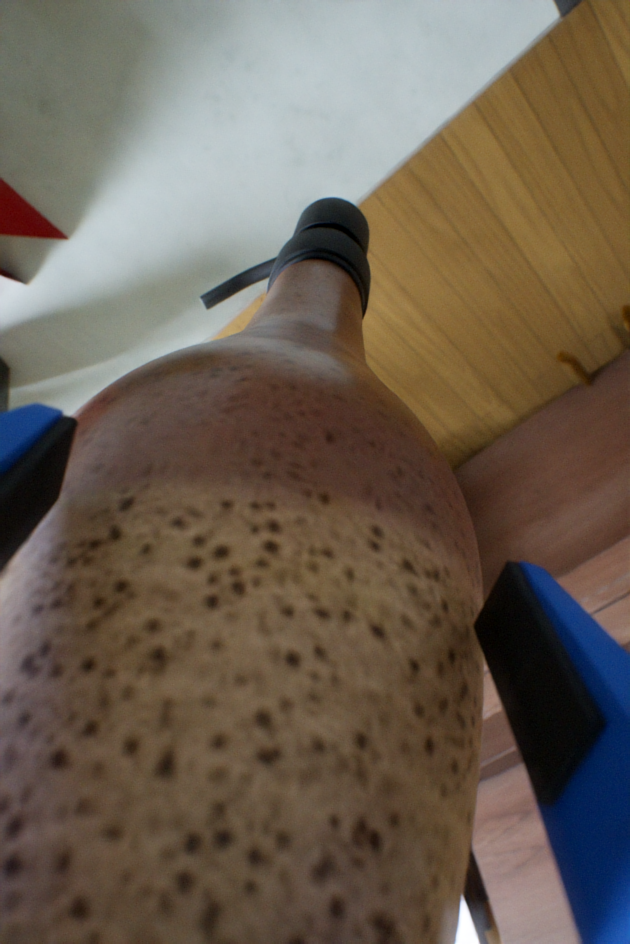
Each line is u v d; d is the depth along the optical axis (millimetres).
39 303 566
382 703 80
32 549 89
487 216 1399
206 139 504
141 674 73
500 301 1546
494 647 93
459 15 479
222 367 112
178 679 73
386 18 472
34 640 78
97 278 560
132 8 442
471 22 483
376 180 547
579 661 77
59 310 573
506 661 89
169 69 469
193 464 93
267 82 485
